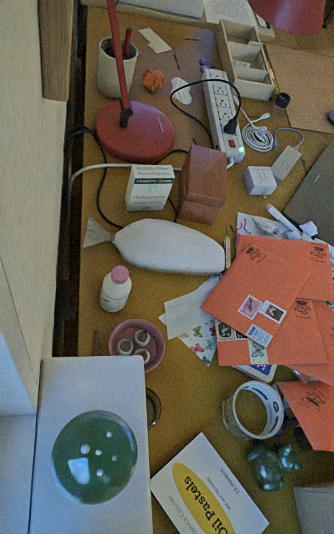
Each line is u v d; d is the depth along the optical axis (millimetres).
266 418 627
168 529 520
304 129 1023
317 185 908
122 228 729
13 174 162
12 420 335
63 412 348
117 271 568
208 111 951
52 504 314
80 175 1706
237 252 760
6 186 146
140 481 337
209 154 766
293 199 865
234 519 531
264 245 770
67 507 315
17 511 306
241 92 1015
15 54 154
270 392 608
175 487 532
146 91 941
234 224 807
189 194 711
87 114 854
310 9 645
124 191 777
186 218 776
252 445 601
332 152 983
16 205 174
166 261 678
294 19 648
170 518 513
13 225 167
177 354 641
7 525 300
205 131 924
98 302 650
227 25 1119
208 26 1172
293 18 647
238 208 832
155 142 830
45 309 413
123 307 657
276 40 2695
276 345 655
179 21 1151
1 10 124
